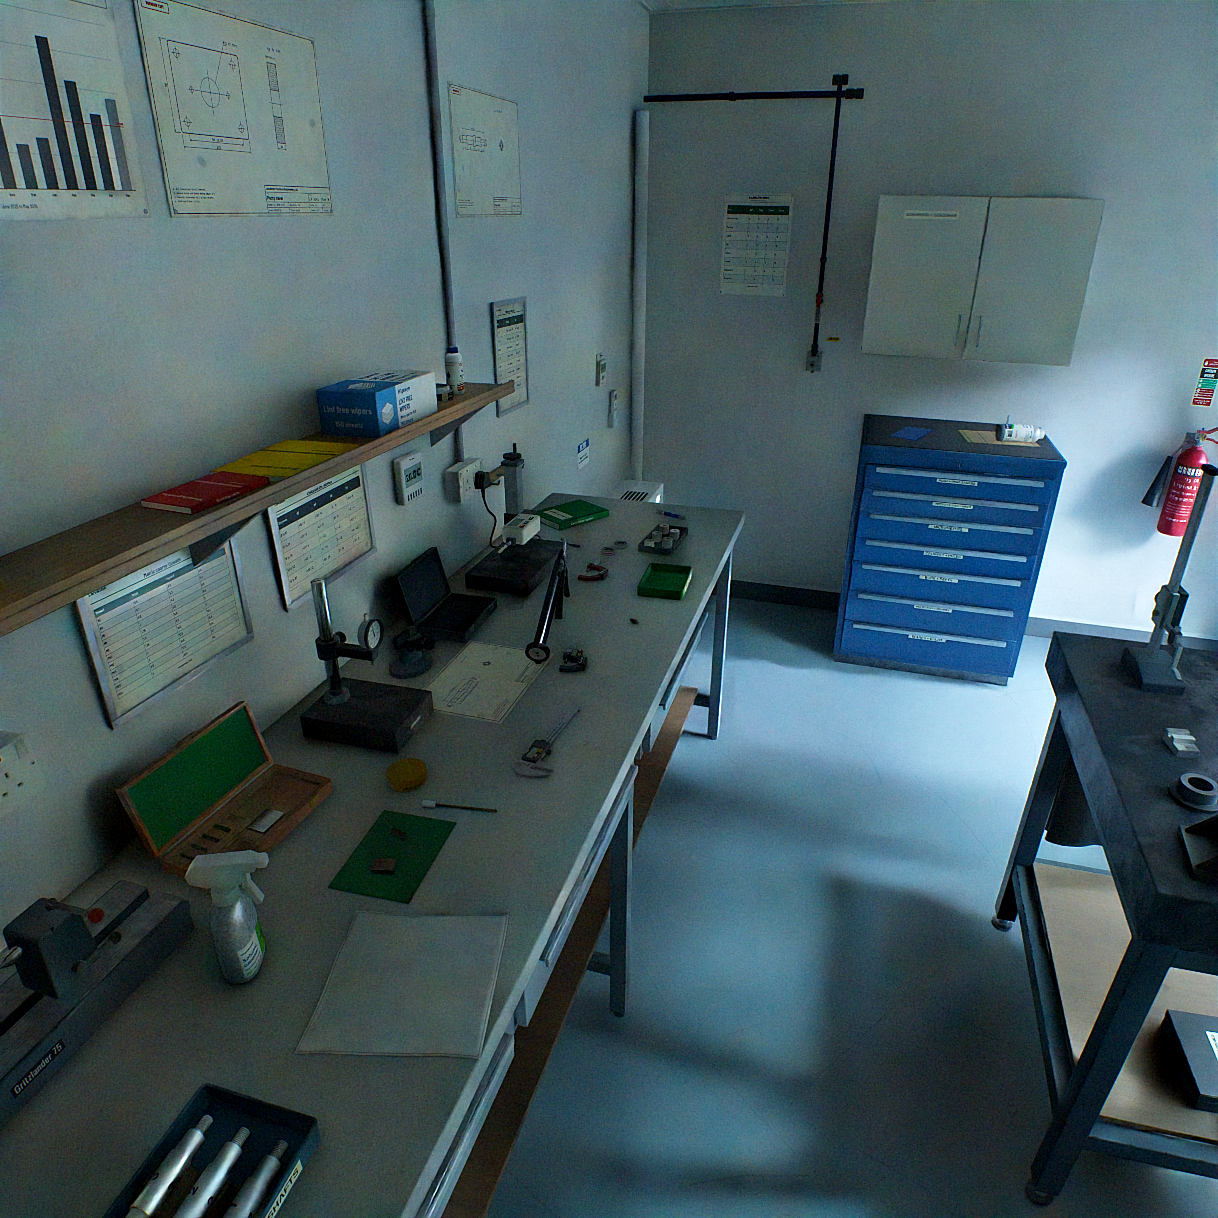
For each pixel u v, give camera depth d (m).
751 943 2.208
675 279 3.662
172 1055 0.933
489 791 1.389
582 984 2.087
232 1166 0.804
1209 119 2.851
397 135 1.706
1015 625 3.272
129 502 1.187
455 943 1.091
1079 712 1.660
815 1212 1.583
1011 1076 1.843
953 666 3.442
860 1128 1.739
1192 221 2.998
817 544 3.989
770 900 2.350
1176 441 3.331
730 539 2.485
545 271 2.584
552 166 2.521
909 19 3.000
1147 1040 1.637
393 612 1.967
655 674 1.749
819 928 2.255
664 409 3.931
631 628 1.944
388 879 1.196
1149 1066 1.584
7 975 1.027
